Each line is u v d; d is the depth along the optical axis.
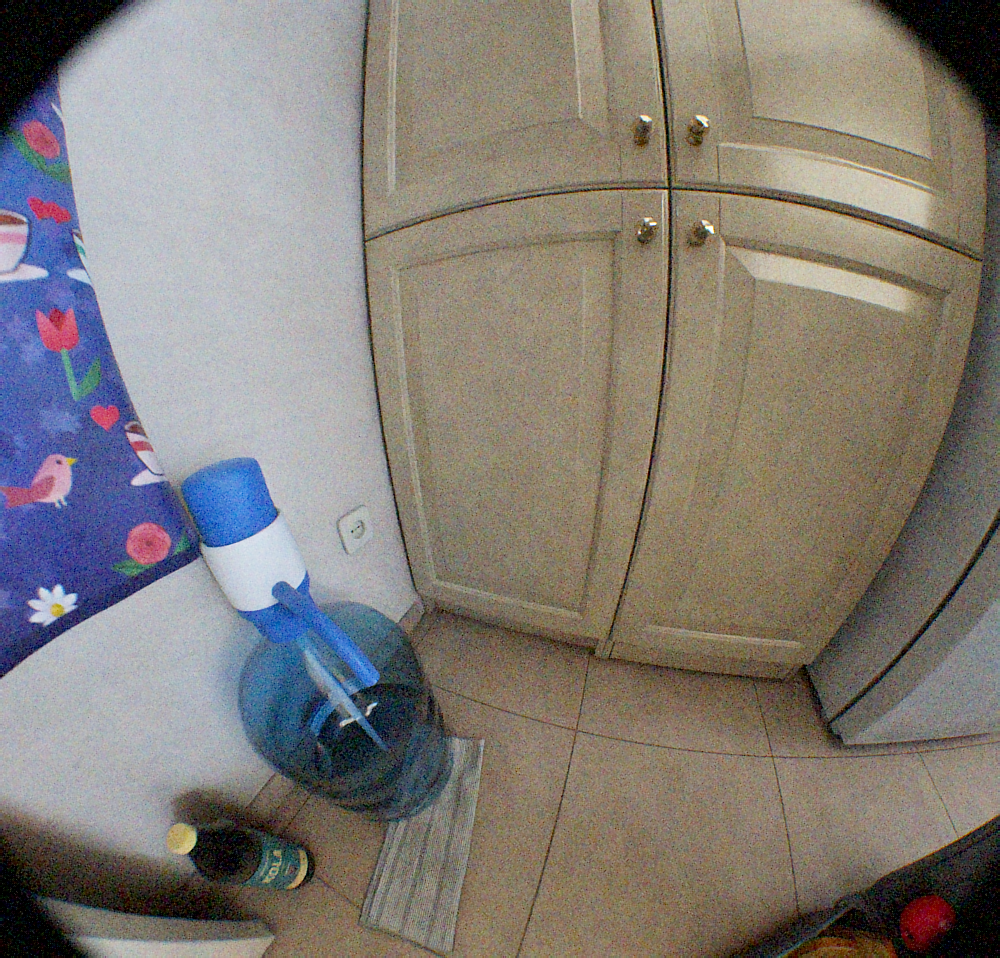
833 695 0.399
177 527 0.169
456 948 0.186
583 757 0.475
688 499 0.443
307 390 0.414
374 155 0.342
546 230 0.342
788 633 0.463
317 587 0.480
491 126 0.282
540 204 0.325
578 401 0.441
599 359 0.407
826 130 0.136
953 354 0.172
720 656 0.542
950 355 0.175
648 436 0.424
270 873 0.187
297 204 0.294
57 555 0.091
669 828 0.325
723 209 0.249
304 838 0.302
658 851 0.295
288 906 0.195
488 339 0.445
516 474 0.532
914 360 0.211
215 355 0.266
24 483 0.072
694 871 0.251
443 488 0.603
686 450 0.410
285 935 0.155
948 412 0.203
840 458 0.315
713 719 0.499
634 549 0.518
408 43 0.219
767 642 0.489
